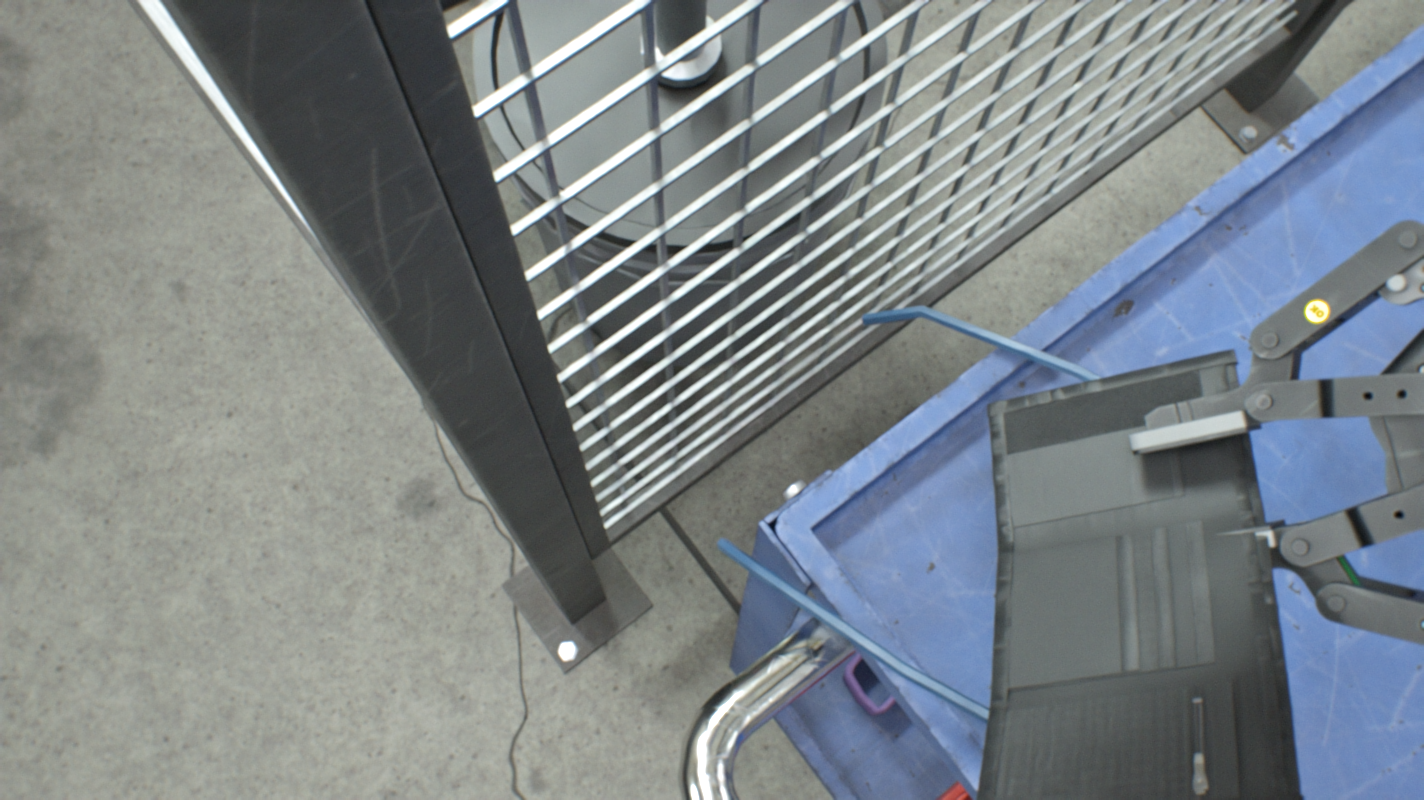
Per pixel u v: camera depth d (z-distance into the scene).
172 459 1.358
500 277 0.582
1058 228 1.444
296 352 1.391
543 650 1.314
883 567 0.596
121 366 1.383
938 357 1.402
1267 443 0.614
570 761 1.286
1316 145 0.653
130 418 1.369
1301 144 0.639
